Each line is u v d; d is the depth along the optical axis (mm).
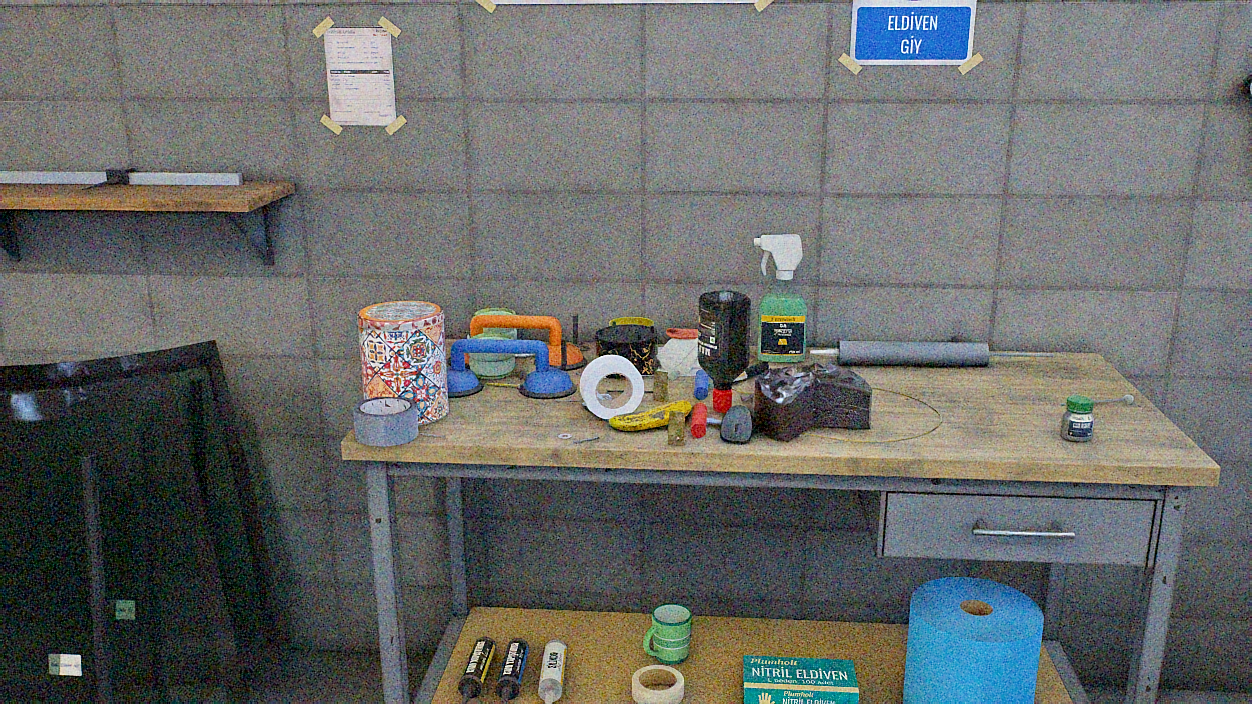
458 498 2612
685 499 2660
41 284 2640
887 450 1914
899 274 2453
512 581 2768
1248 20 2237
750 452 1908
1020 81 2310
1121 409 2103
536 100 2409
